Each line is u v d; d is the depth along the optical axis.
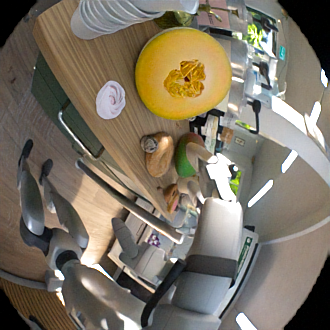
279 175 1.758
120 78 0.149
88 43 0.087
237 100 0.282
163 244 2.105
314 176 0.541
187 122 0.415
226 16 0.118
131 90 0.174
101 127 0.153
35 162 0.622
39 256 0.673
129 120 0.193
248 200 3.708
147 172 0.289
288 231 0.816
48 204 0.498
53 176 0.802
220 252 0.063
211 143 0.491
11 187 0.424
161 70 0.146
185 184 0.488
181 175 0.365
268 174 2.440
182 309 0.052
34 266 0.583
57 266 0.232
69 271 0.199
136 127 0.213
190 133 0.360
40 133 0.611
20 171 0.348
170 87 0.173
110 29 0.070
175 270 0.064
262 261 1.285
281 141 0.352
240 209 0.078
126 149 0.209
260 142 3.501
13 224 0.424
